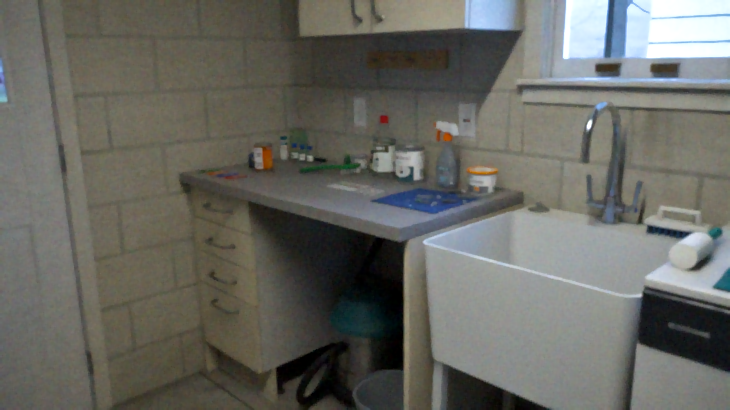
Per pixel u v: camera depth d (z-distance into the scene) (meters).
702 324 1.057
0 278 2.058
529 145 1.994
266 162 2.424
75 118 2.127
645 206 1.758
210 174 2.384
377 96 2.447
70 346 2.260
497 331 1.494
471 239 1.779
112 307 2.349
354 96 2.545
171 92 2.377
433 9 1.794
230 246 2.303
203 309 2.586
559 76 1.910
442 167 2.077
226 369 2.667
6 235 2.054
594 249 1.750
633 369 1.301
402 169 2.168
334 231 2.508
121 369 2.416
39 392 2.208
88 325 2.279
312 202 1.905
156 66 2.317
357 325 2.250
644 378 1.156
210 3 2.430
